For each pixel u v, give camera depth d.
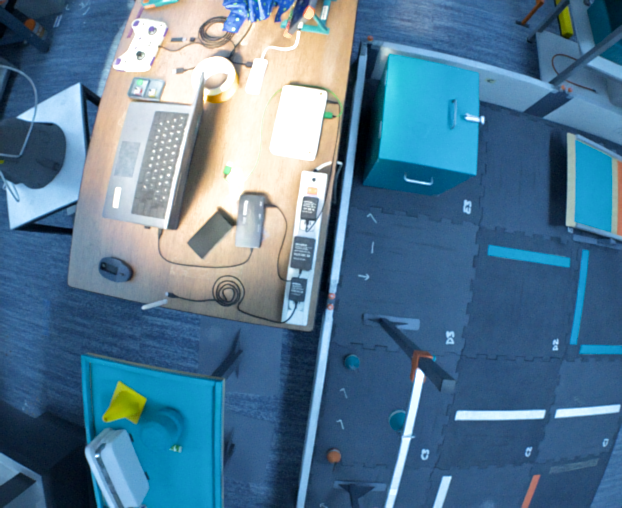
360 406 1.580
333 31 0.896
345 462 1.569
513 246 1.607
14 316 1.599
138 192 0.861
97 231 0.876
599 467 1.560
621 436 1.577
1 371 1.586
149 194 0.862
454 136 1.159
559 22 1.653
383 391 1.583
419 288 1.599
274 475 1.576
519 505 1.555
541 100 1.465
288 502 1.570
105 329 1.599
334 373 1.585
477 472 1.565
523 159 1.622
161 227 0.859
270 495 1.571
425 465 1.568
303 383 1.594
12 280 1.606
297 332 1.602
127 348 1.596
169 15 0.898
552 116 1.586
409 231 1.608
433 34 1.655
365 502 1.560
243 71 0.891
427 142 1.158
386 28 1.655
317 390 1.297
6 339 1.593
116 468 0.556
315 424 1.292
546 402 1.578
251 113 0.887
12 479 0.757
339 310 1.596
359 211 1.611
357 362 1.519
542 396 1.580
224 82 0.839
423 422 1.577
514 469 1.565
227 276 0.868
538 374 1.584
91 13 1.663
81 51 1.653
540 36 1.537
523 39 1.658
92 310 1.602
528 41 1.648
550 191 1.617
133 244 0.874
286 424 1.586
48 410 1.580
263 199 0.855
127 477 0.569
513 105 1.594
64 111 1.017
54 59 1.652
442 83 1.166
